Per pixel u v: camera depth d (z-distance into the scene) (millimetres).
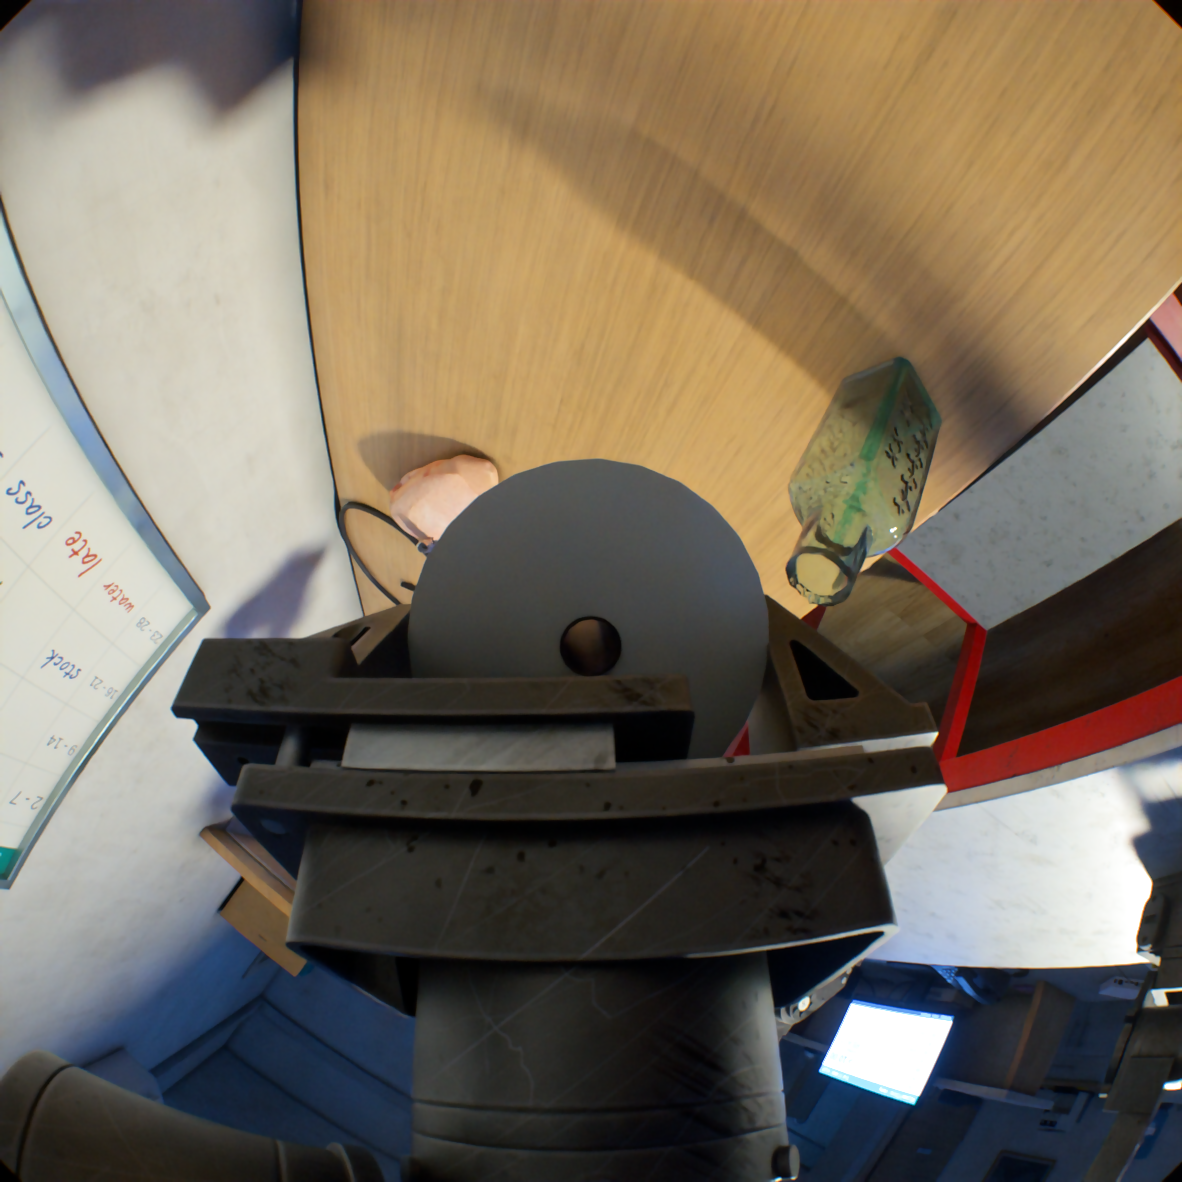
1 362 213
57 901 520
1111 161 115
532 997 65
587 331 332
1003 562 989
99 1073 754
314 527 747
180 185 264
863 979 2065
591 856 76
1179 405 561
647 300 295
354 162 307
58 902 523
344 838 77
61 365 256
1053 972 1040
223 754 98
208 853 1000
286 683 93
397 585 840
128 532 417
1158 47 59
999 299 190
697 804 77
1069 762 317
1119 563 1034
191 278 332
